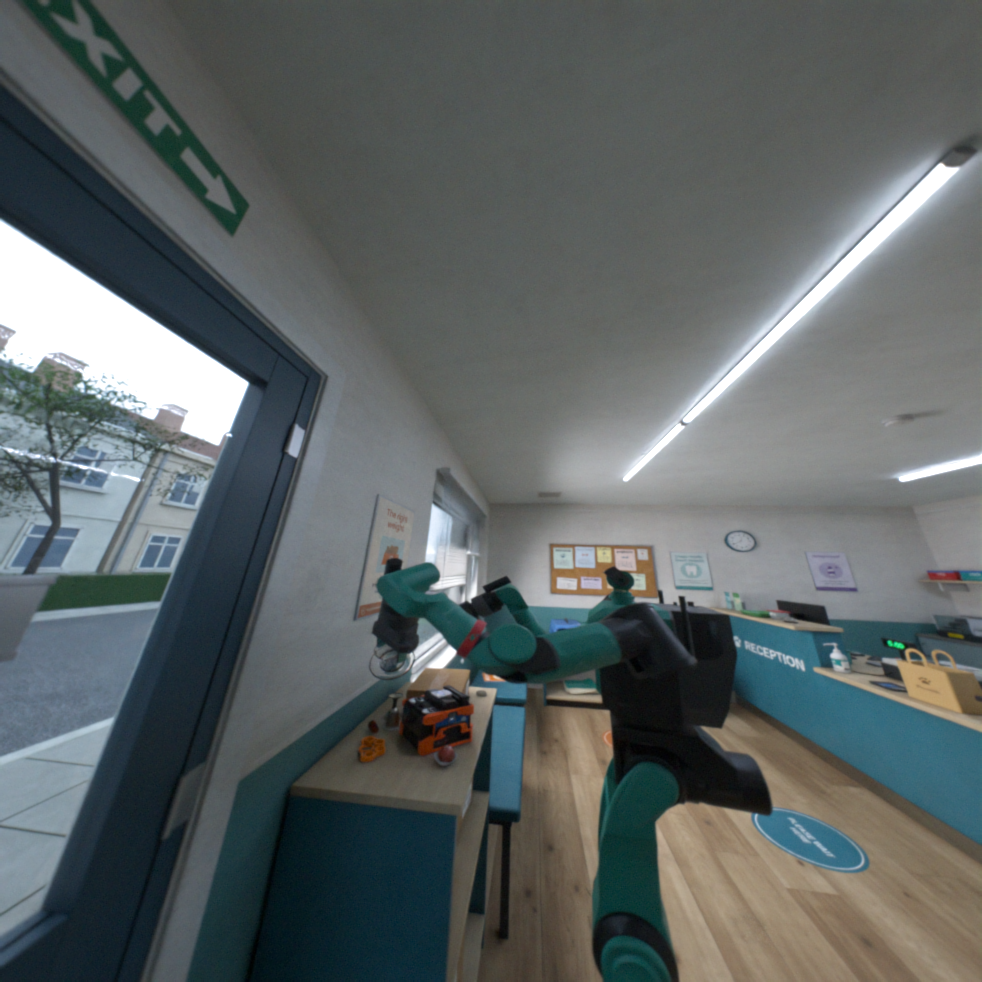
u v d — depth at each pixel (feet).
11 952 1.169
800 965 3.447
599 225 2.605
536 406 5.531
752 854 4.802
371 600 3.634
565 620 11.378
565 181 2.317
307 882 2.207
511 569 12.828
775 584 11.638
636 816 2.179
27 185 1.182
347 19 1.655
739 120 1.979
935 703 5.361
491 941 3.580
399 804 2.297
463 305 3.443
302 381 2.591
